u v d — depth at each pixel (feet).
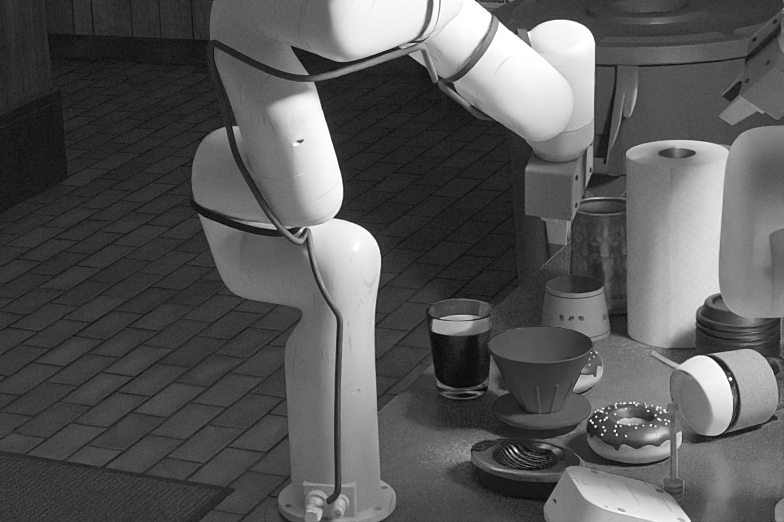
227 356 17.288
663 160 8.594
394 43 6.714
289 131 6.830
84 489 14.949
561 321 8.860
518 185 15.355
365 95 25.323
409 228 20.168
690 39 14.151
